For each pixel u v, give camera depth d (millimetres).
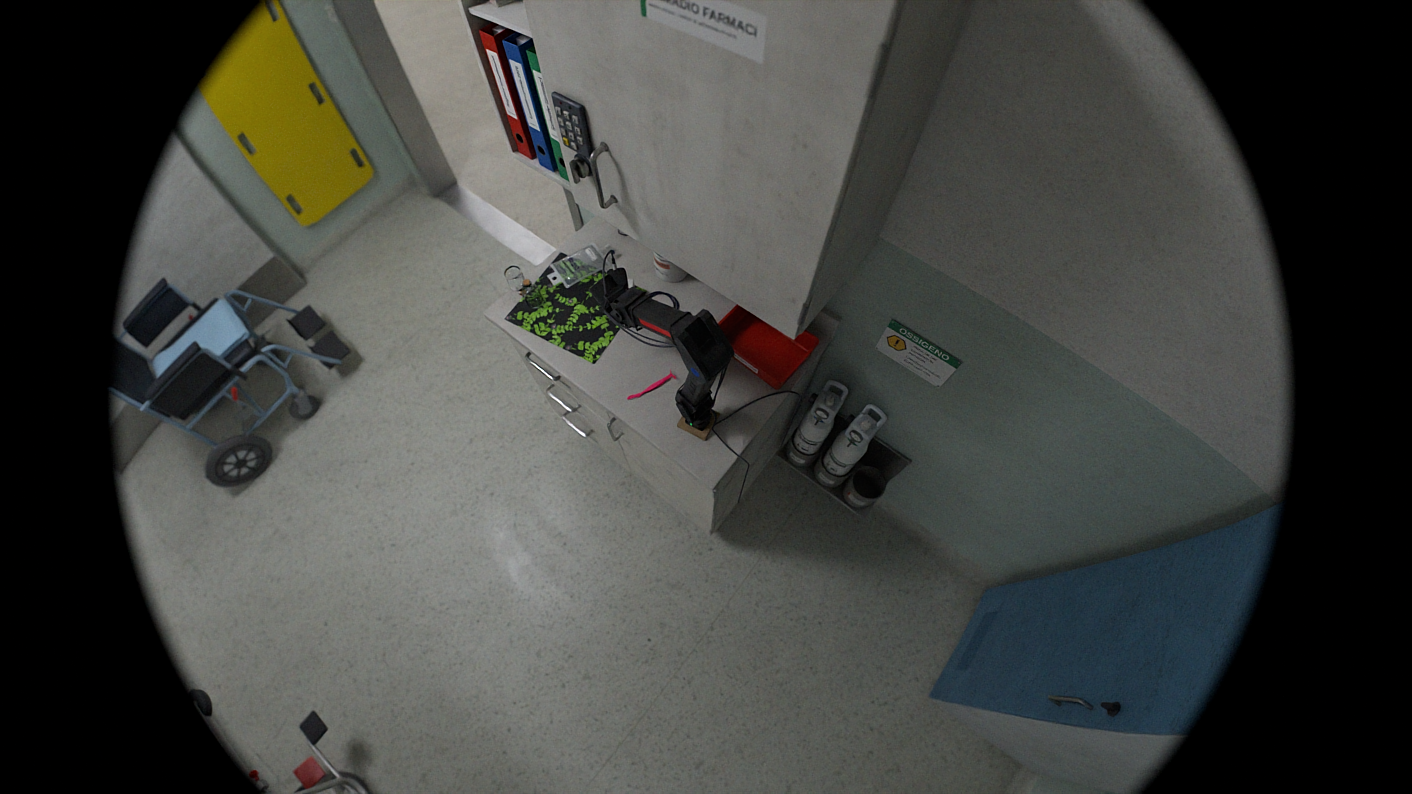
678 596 2013
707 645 1936
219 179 2046
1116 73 604
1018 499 1481
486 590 2013
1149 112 608
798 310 938
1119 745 915
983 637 1686
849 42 516
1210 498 984
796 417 2044
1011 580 1874
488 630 1947
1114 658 1024
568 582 2032
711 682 1879
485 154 3115
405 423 2324
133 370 1683
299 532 2093
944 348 1238
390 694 1830
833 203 702
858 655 1919
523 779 1721
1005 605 1691
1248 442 828
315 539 2083
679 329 962
